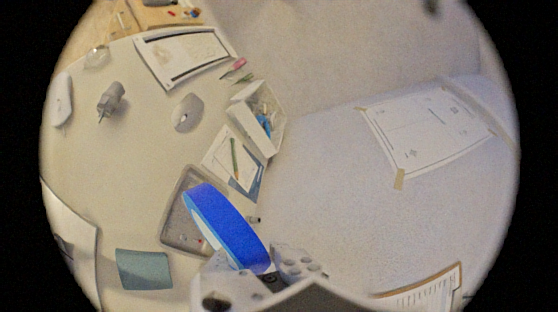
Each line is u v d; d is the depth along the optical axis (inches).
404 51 14.69
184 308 3.94
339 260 9.26
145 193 6.00
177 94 9.76
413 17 8.34
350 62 20.02
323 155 19.37
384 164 13.33
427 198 7.90
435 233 5.39
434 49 10.56
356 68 20.54
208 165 11.35
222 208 3.66
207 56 13.83
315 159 19.61
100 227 2.20
